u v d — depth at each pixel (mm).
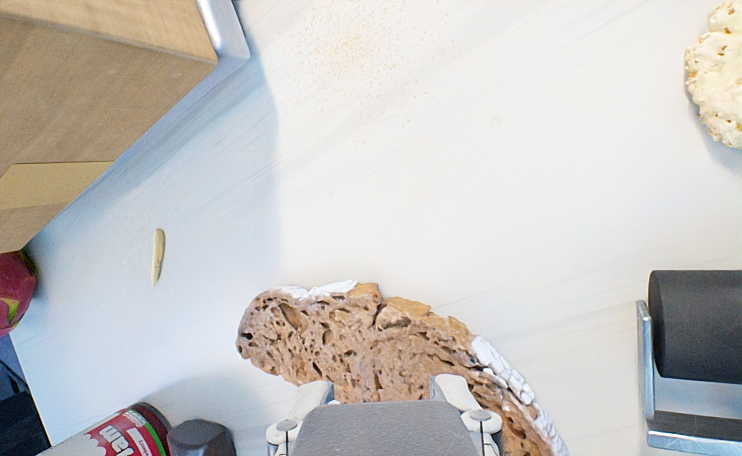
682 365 119
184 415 300
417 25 177
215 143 245
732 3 122
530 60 158
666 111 140
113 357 337
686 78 136
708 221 139
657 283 127
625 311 155
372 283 200
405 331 186
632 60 142
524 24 157
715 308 115
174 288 284
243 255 247
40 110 157
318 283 222
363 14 188
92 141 197
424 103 181
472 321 184
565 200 159
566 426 171
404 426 51
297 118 214
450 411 55
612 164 150
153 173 277
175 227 274
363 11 187
